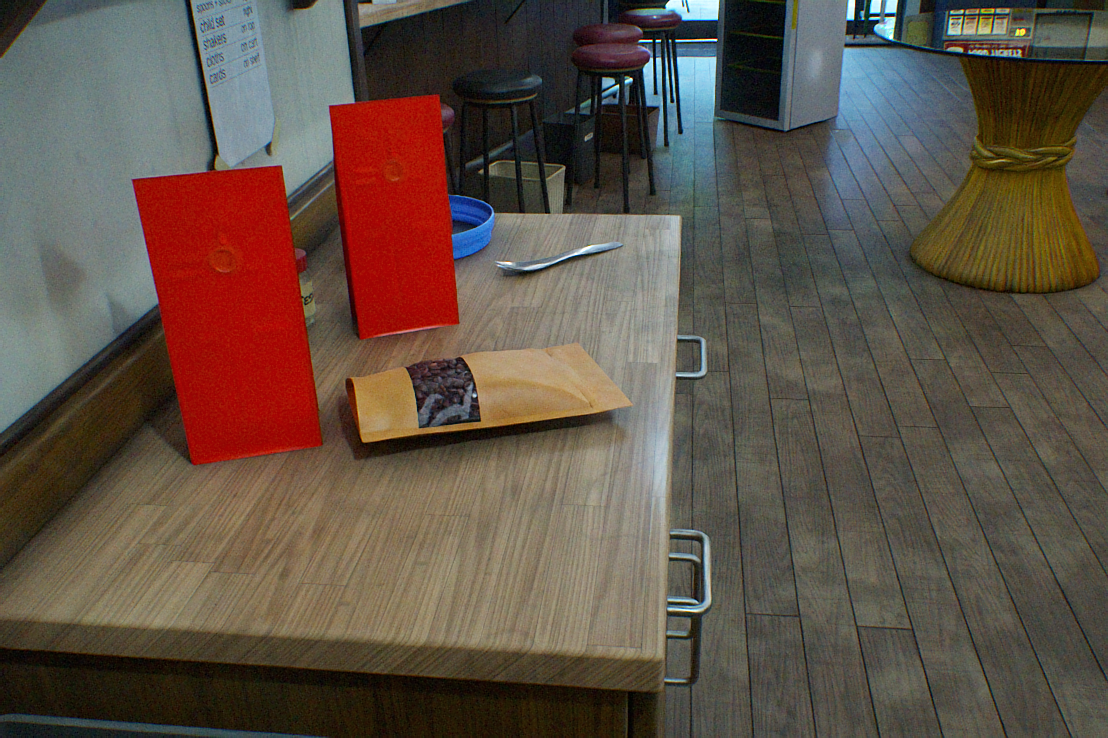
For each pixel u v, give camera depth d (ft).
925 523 7.000
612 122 15.901
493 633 1.998
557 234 4.144
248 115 3.515
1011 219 10.641
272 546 2.276
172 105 3.030
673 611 2.549
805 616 6.176
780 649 5.925
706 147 16.330
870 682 5.669
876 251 11.832
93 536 2.329
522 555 2.221
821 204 13.488
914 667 5.764
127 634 2.068
